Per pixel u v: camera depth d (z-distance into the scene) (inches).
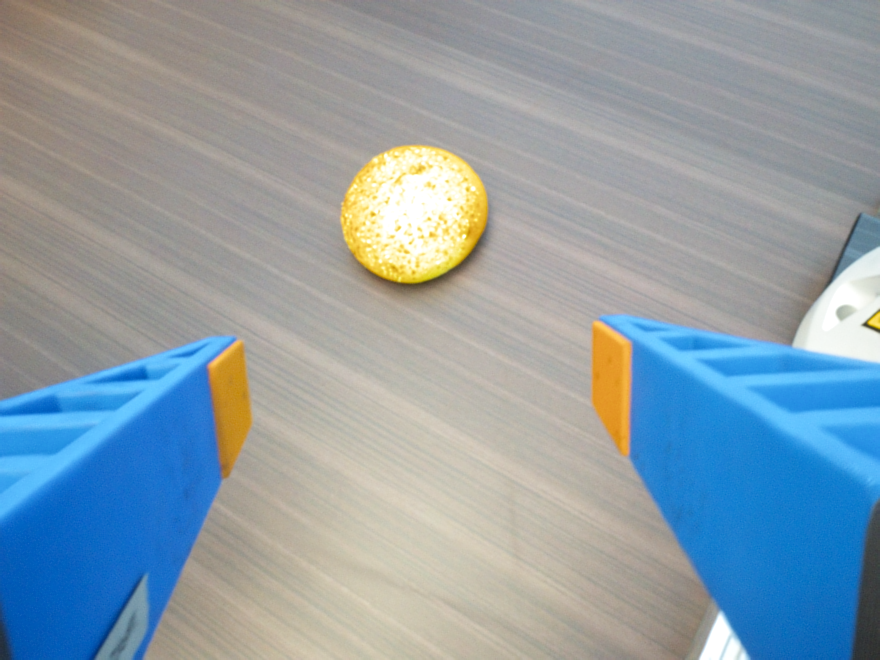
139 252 15.44
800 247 14.16
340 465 13.09
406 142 16.08
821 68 15.96
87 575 2.24
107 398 3.14
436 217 13.61
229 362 3.92
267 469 13.18
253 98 17.01
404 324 14.18
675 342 3.64
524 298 14.20
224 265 15.12
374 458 13.09
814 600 2.04
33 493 1.98
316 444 13.30
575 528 12.28
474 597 11.95
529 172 15.45
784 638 2.23
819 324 11.37
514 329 13.94
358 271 14.78
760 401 2.45
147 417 2.81
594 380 4.30
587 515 12.36
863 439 2.25
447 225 13.67
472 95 16.49
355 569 12.30
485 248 14.75
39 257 15.61
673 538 12.08
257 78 17.27
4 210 16.23
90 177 16.42
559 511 12.42
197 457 3.40
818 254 14.06
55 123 17.21
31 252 15.68
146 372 3.61
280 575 12.37
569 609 11.75
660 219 14.69
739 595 2.54
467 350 13.84
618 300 14.01
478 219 14.16
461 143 15.94
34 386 14.30
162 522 2.90
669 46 16.60
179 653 11.98
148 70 17.69
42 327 14.86
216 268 15.10
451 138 16.02
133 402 2.87
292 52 17.54
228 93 17.15
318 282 14.75
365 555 12.39
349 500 12.81
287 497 12.93
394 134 16.20
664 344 3.42
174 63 17.72
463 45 17.16
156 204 15.94
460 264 14.65
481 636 11.70
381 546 12.43
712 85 16.02
